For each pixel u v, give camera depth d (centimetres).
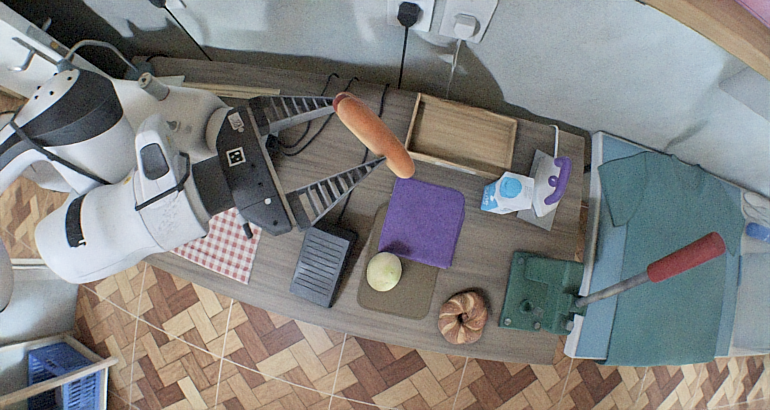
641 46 38.8
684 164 66.0
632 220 63.1
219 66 70.6
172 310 128.0
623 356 56.0
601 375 121.3
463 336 55.2
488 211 63.5
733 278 59.5
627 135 67.4
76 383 98.1
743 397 110.2
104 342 122.4
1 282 16.9
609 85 51.8
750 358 116.1
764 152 46.5
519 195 50.4
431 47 58.4
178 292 129.9
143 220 21.8
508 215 63.3
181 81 69.3
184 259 61.0
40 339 95.8
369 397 121.6
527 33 46.6
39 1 50.1
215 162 26.7
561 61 50.6
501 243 62.1
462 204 63.1
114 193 21.5
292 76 69.6
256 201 27.8
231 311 128.8
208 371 122.3
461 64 61.6
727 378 114.7
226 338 126.1
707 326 56.6
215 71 70.3
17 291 87.0
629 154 66.8
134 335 124.3
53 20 60.5
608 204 64.1
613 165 65.9
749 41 14.0
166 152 21.8
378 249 60.8
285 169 65.2
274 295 59.9
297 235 62.4
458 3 43.5
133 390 117.6
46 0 50.0
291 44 67.1
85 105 18.9
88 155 20.8
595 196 65.9
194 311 128.3
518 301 58.4
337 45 64.6
